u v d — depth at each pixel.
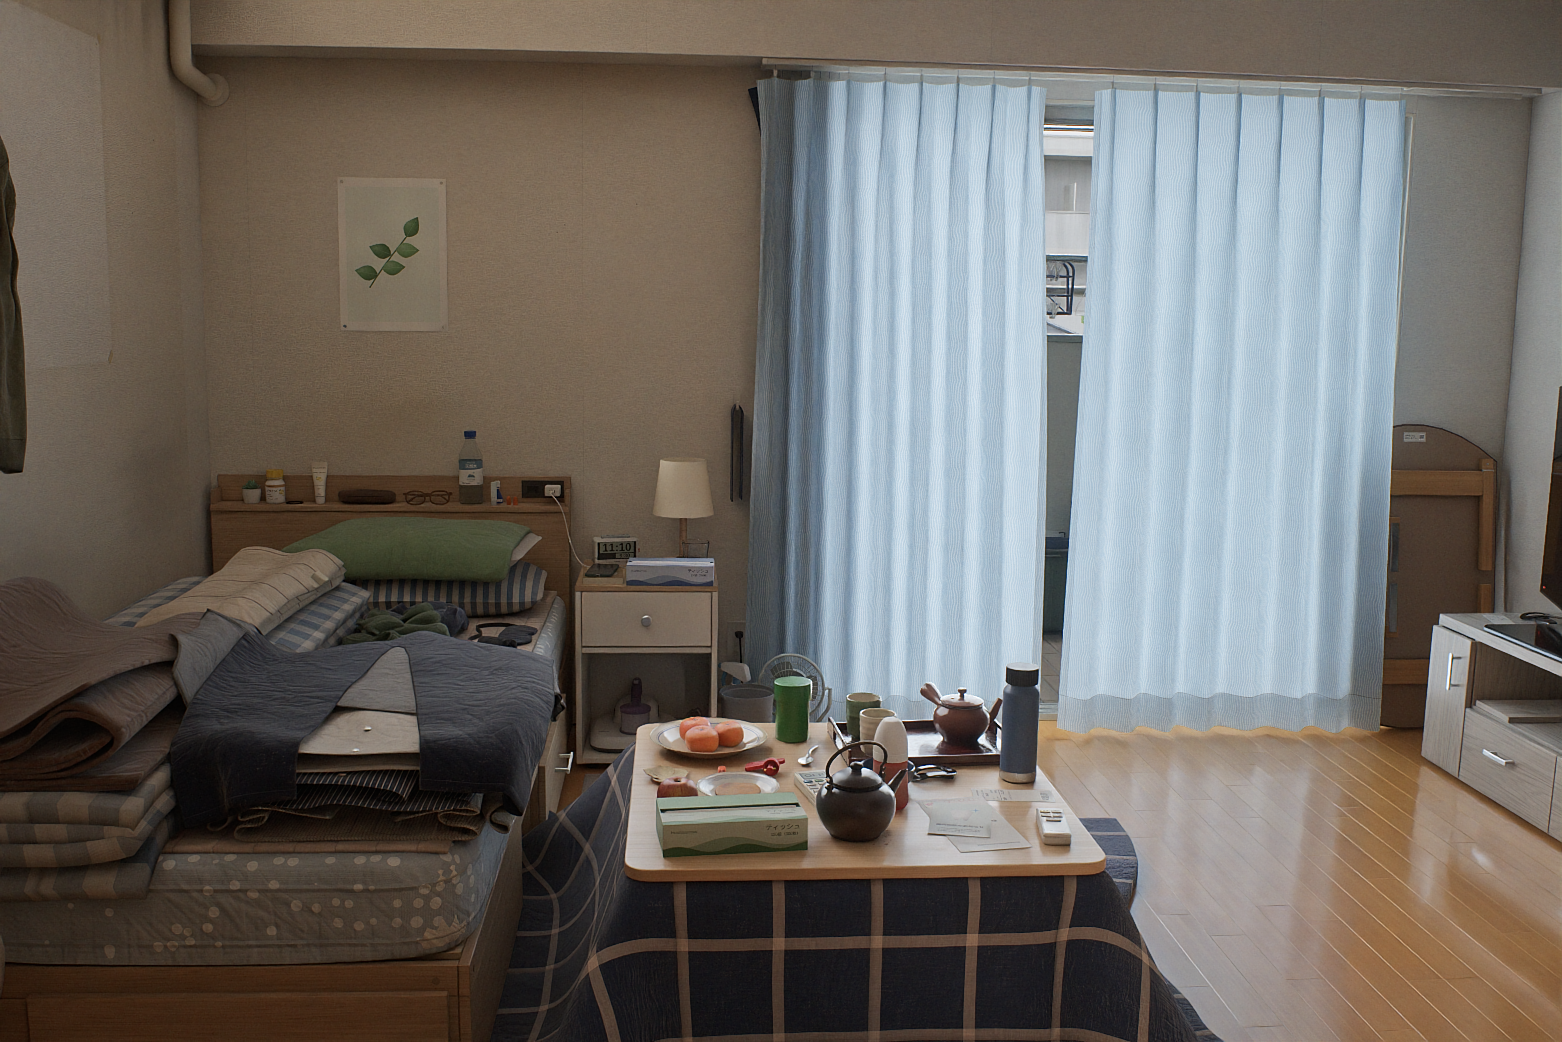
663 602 3.666
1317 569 4.082
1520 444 4.133
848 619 3.975
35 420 2.843
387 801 2.087
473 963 2.101
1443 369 4.166
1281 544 4.060
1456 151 4.068
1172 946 2.738
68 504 3.005
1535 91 3.889
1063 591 5.334
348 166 3.846
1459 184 4.083
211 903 2.016
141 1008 2.019
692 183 3.922
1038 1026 2.142
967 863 2.147
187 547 3.755
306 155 3.833
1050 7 3.745
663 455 4.032
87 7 3.062
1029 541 3.979
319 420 3.945
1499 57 3.854
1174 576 4.005
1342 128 3.889
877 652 3.963
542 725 2.240
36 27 2.815
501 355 3.955
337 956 2.050
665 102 3.883
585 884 2.736
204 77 3.675
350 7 3.613
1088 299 3.928
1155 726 4.096
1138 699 4.111
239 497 3.935
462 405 3.968
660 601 3.665
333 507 3.887
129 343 3.340
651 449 4.027
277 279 3.878
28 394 2.810
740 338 3.998
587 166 3.894
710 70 3.879
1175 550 3.994
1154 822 3.406
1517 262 4.133
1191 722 4.109
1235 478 4.034
